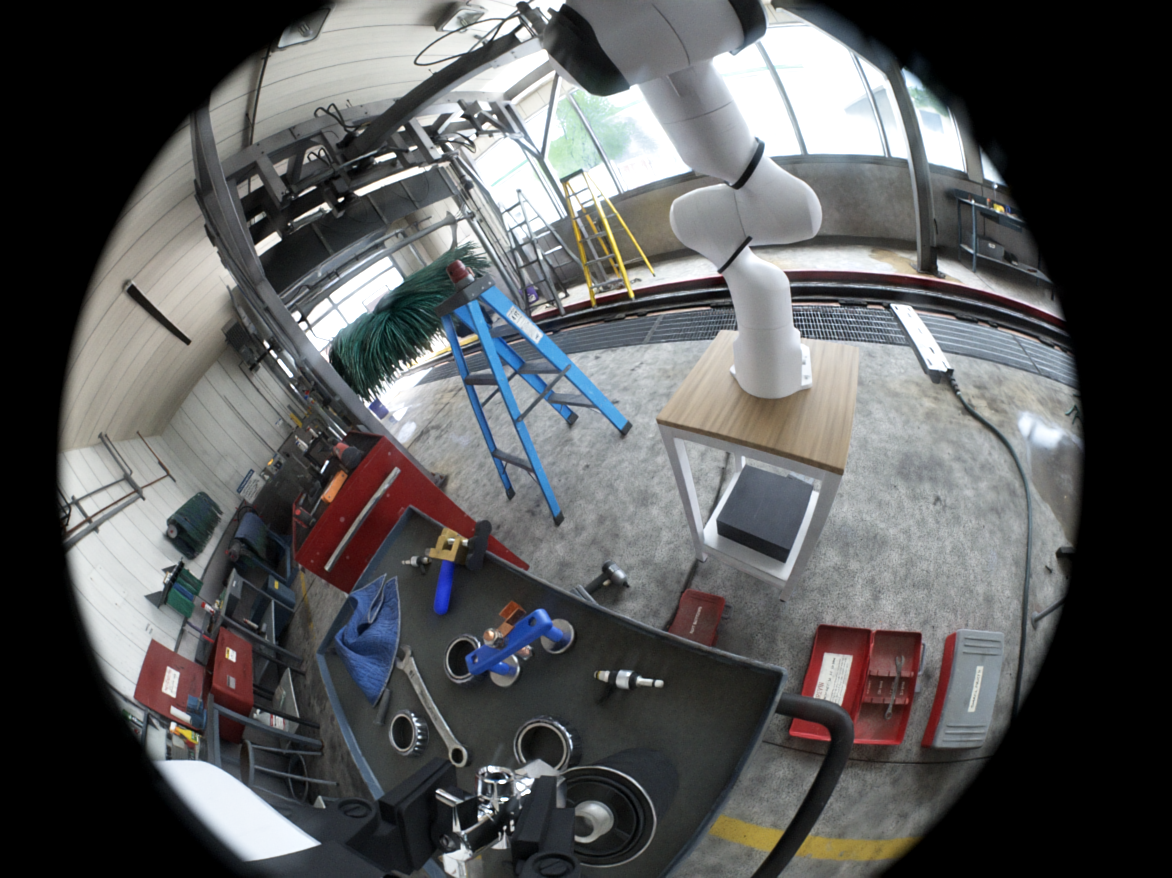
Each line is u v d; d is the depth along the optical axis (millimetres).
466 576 450
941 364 837
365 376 3404
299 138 770
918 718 272
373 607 469
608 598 1186
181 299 1111
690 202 337
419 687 328
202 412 2876
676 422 581
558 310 4045
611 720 232
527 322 1241
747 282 380
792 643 732
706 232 354
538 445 2145
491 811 52
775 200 247
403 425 4181
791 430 438
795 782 401
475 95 1697
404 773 236
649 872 94
